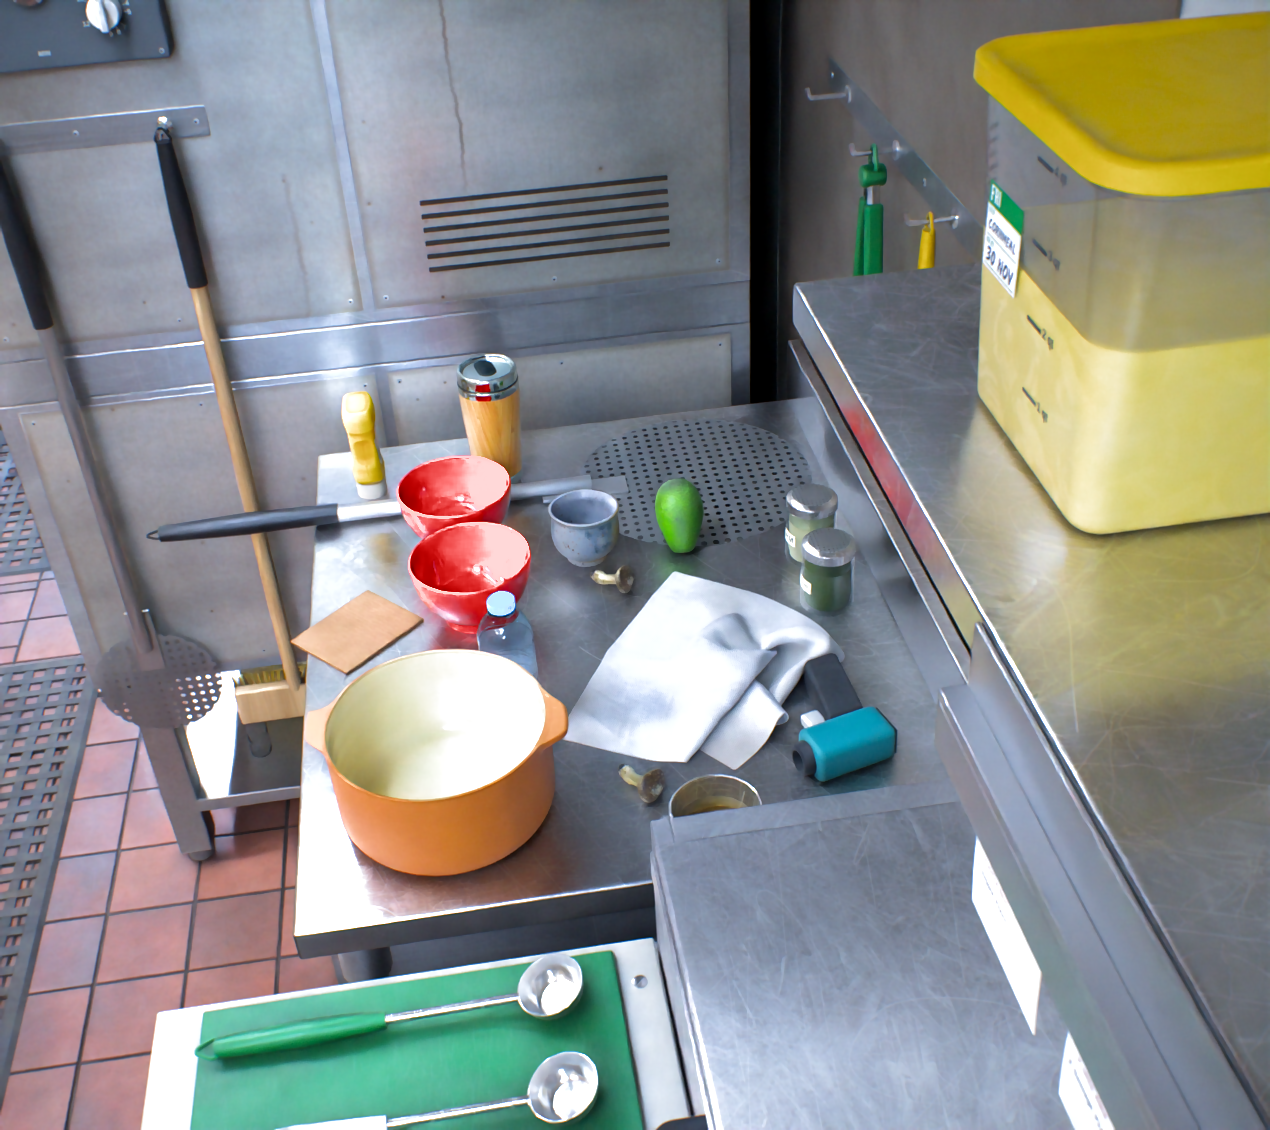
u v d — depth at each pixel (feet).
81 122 6.171
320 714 4.875
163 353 6.845
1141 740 1.913
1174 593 2.163
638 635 5.746
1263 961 1.619
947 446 2.530
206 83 6.159
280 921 8.527
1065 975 1.833
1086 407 2.162
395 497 6.668
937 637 5.195
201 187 6.412
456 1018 4.266
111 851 9.056
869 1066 3.458
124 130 6.216
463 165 6.527
